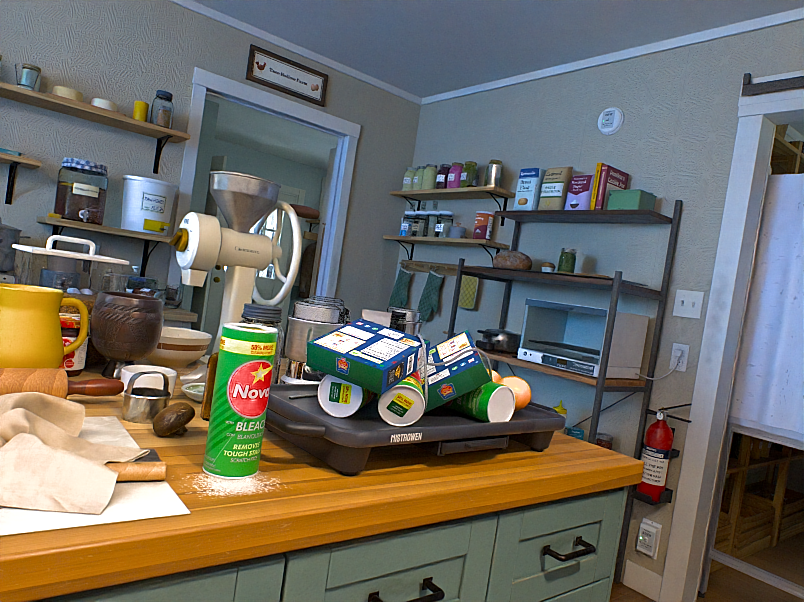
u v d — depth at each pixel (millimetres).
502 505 837
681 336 2496
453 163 3499
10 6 2542
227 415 685
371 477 772
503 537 872
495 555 865
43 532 504
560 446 1106
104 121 2746
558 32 2746
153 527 543
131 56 2859
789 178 2426
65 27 2676
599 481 993
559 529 962
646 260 2650
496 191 3173
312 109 3480
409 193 3692
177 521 562
